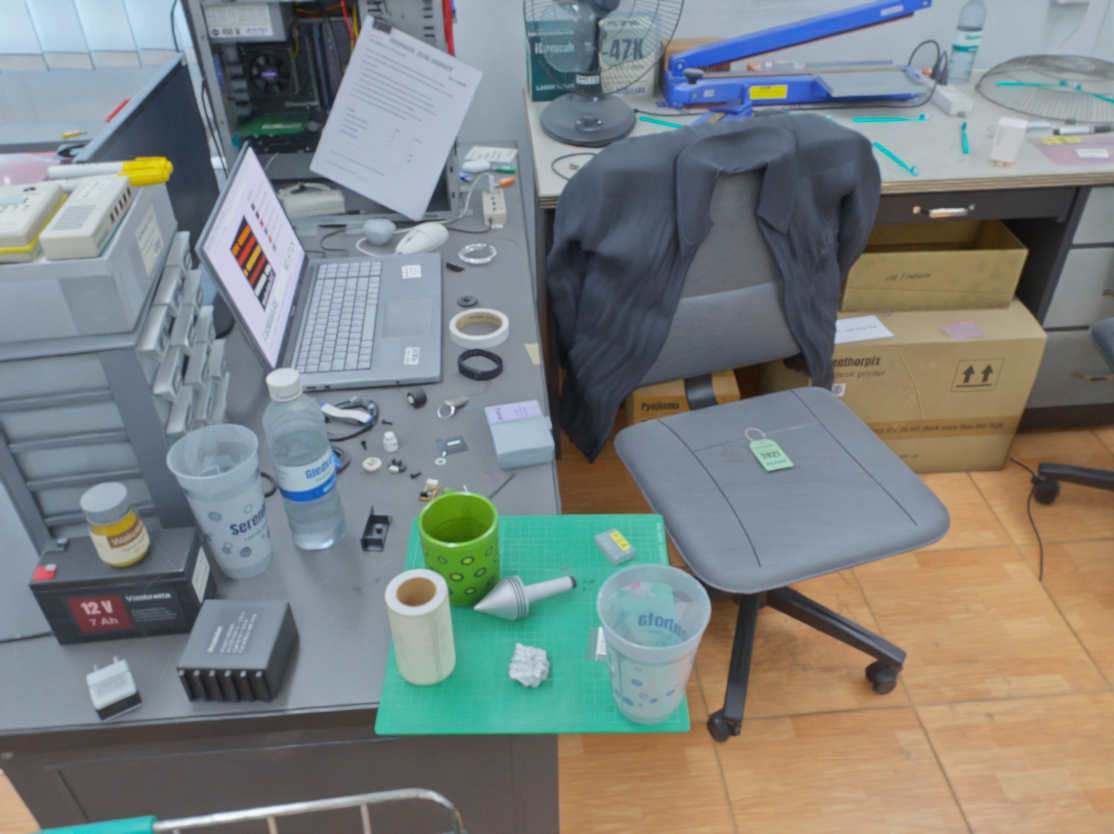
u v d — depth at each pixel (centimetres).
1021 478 229.3
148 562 92.6
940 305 215.7
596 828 157.9
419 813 105.0
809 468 163.3
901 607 196.4
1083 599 197.6
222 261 123.5
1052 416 237.3
